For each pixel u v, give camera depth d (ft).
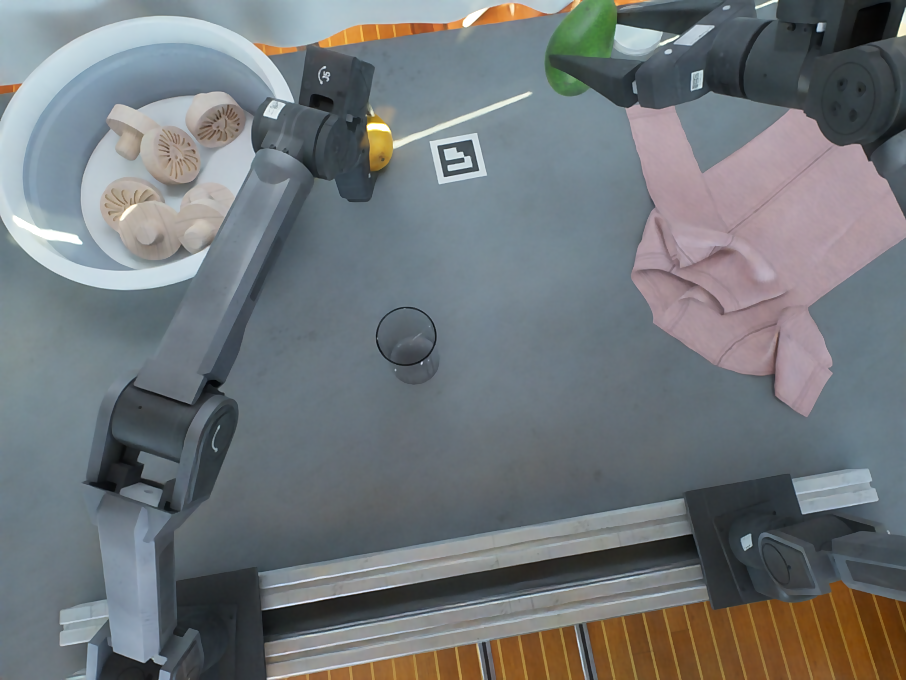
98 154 2.800
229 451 2.510
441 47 3.005
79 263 2.422
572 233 2.749
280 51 6.303
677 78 1.529
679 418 2.535
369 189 2.334
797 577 1.759
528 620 2.219
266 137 1.628
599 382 2.575
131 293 2.687
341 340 2.628
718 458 2.493
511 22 3.041
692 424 2.528
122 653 1.643
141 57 2.678
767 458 2.492
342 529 2.429
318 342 2.626
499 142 2.869
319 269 2.711
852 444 2.504
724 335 2.616
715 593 2.221
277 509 2.450
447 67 2.976
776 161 2.828
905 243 2.729
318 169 1.687
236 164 2.829
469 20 3.523
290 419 2.542
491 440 2.516
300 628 2.338
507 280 2.694
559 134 2.878
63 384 2.584
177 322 1.463
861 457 2.491
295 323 2.648
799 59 1.315
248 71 2.641
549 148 2.860
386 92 2.941
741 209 2.767
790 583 1.808
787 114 2.866
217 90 2.797
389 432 2.526
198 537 2.424
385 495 2.462
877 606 4.925
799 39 1.303
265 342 2.627
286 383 2.581
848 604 4.930
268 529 2.431
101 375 2.594
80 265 2.262
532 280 2.693
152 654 1.642
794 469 2.480
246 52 2.498
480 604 2.237
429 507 2.449
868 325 2.633
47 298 2.683
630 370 2.588
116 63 2.664
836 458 2.490
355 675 4.816
